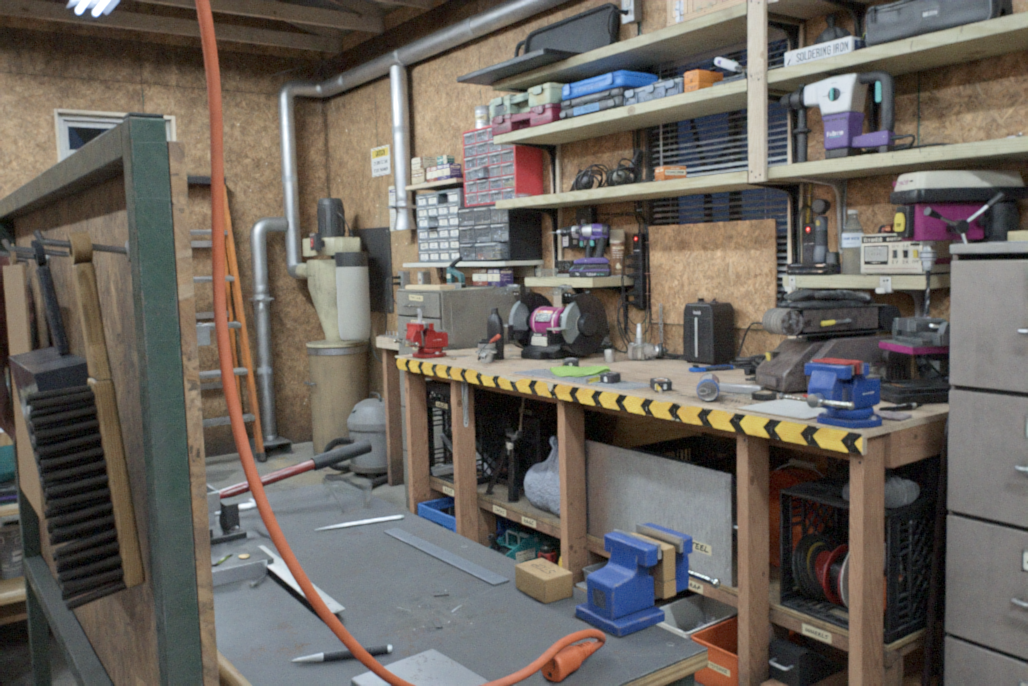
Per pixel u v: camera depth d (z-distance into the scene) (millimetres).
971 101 2590
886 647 2193
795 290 2897
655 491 2832
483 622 1054
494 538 3594
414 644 1000
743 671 2463
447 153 4983
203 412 5887
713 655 2581
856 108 2636
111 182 779
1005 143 2249
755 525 2426
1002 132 2526
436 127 5058
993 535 2019
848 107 2620
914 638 2259
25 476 1137
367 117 5752
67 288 1015
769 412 2312
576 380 3016
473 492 3697
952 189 2360
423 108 5160
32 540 1414
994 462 2004
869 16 2538
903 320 2515
